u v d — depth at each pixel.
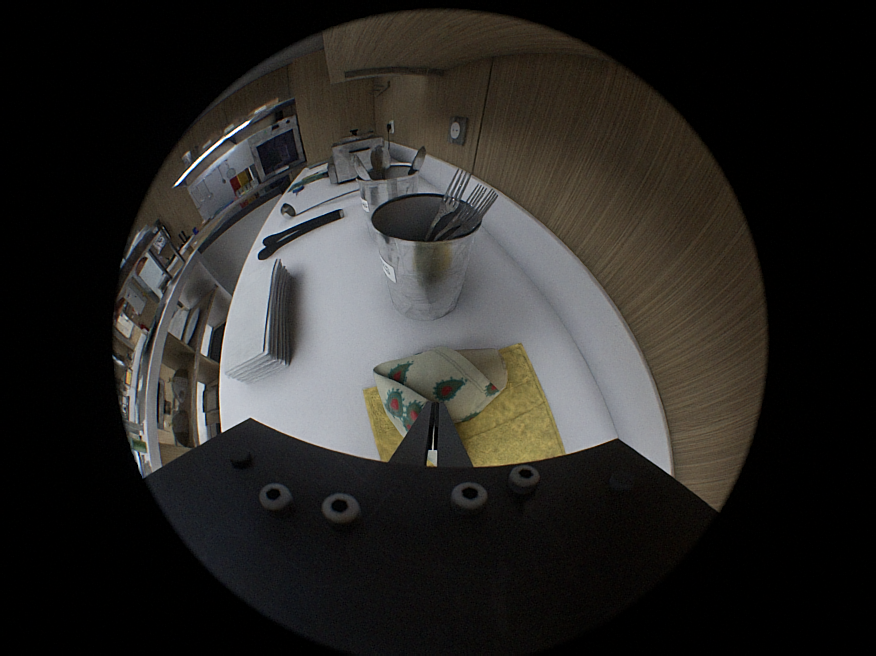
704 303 0.052
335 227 0.363
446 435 0.079
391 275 0.194
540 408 0.215
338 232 0.353
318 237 0.345
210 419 0.626
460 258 0.175
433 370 0.161
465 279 0.304
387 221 0.193
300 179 0.656
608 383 0.213
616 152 0.074
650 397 0.137
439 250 0.152
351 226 0.364
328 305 0.264
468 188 0.360
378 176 0.273
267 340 0.174
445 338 0.254
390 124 0.551
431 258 0.159
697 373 0.069
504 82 0.097
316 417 0.192
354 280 0.288
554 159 0.160
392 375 0.170
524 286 0.311
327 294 0.273
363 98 0.518
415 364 0.169
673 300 0.096
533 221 0.253
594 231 0.174
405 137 0.526
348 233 0.350
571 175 0.155
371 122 0.764
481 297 0.290
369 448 0.185
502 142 0.216
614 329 0.186
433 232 0.241
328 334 0.242
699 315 0.062
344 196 0.455
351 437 0.188
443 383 0.158
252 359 0.160
